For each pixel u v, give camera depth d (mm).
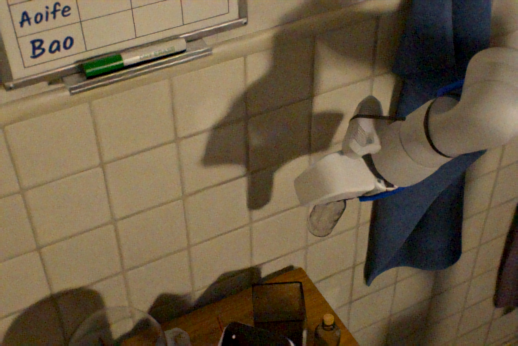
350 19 1080
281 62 1076
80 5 871
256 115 1113
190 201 1153
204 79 1029
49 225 1050
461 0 1074
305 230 1328
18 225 1025
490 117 775
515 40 1295
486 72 795
